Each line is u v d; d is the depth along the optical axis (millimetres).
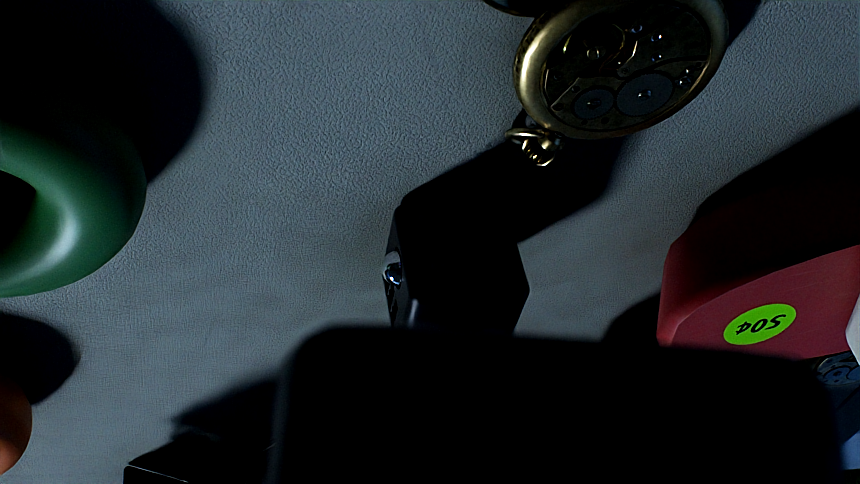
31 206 215
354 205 256
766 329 278
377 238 269
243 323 290
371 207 258
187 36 202
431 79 225
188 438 341
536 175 260
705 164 270
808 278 259
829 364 362
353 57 215
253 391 323
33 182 196
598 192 271
